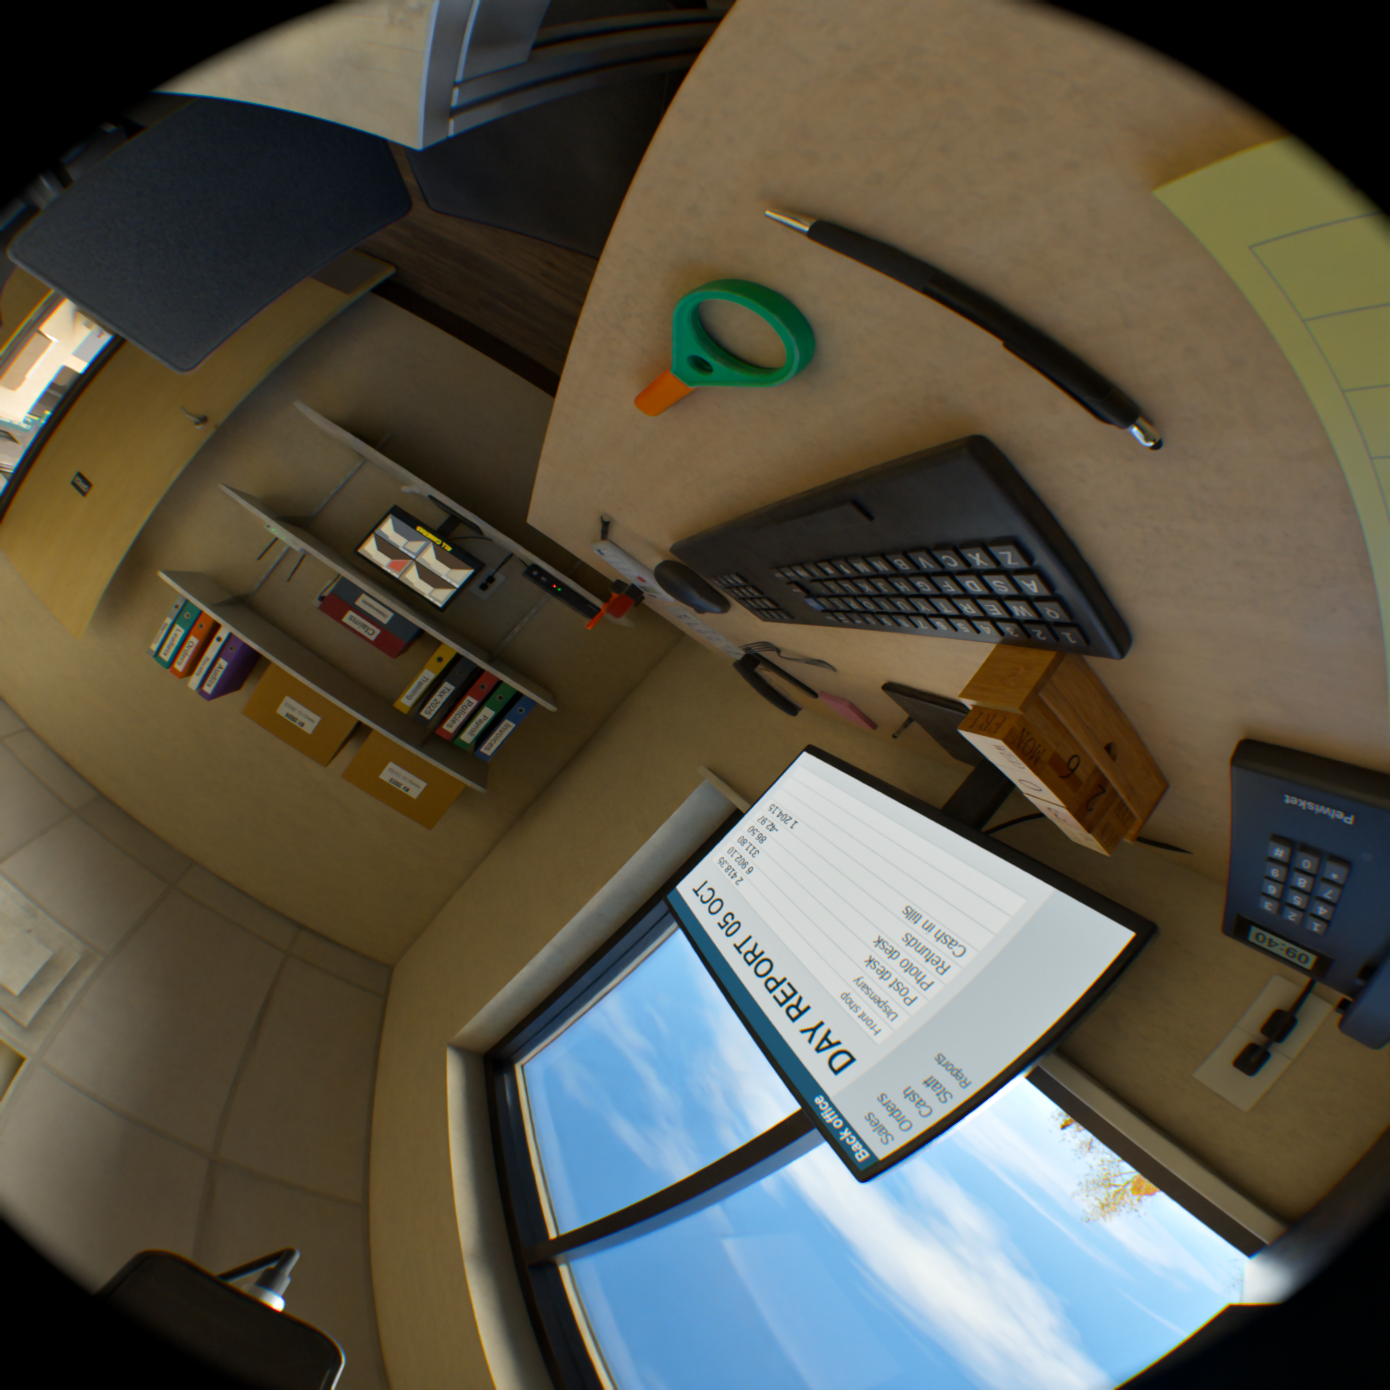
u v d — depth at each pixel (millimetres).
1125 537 161
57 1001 683
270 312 1209
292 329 1267
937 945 411
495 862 2075
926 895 457
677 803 1325
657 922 1317
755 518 354
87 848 1291
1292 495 83
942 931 418
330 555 1570
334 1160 975
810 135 67
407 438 1714
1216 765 232
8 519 1004
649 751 1675
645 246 151
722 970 569
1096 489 151
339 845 2023
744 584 522
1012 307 101
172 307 287
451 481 1817
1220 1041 251
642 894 1341
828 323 155
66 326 1367
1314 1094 132
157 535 1458
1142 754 287
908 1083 329
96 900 1154
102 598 1418
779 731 1209
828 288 136
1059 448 146
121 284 190
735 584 528
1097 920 318
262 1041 1270
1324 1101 117
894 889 488
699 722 1551
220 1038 1136
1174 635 184
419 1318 387
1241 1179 122
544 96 88
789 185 92
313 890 2025
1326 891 143
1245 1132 160
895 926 457
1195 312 60
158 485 1275
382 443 1680
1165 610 176
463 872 2215
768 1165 594
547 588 1757
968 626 292
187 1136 670
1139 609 190
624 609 986
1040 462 160
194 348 381
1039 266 80
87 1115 444
